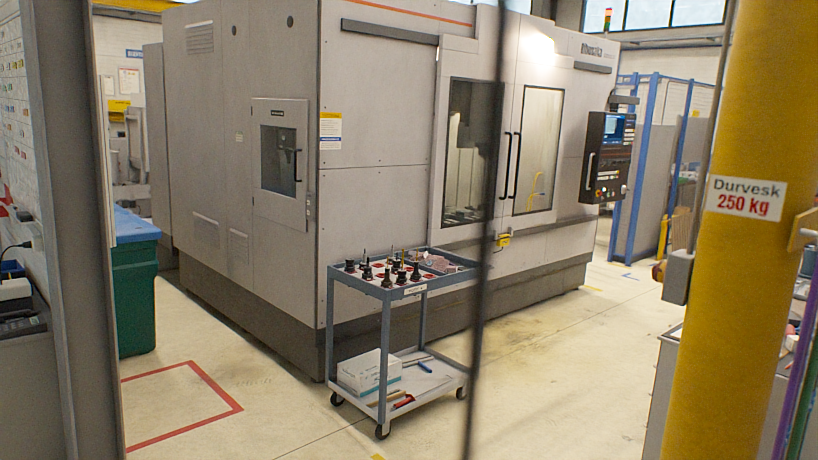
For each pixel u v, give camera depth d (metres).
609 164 4.649
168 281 5.221
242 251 3.873
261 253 3.664
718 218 1.329
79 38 2.085
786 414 1.225
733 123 1.283
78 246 2.224
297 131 3.113
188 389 3.309
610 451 2.901
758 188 1.248
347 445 2.841
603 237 8.073
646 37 8.822
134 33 8.698
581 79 4.726
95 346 2.346
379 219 3.430
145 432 2.867
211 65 3.903
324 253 3.186
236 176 3.811
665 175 6.883
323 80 2.949
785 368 1.727
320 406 3.195
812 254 3.203
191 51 4.132
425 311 3.622
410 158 3.510
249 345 3.944
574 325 4.623
